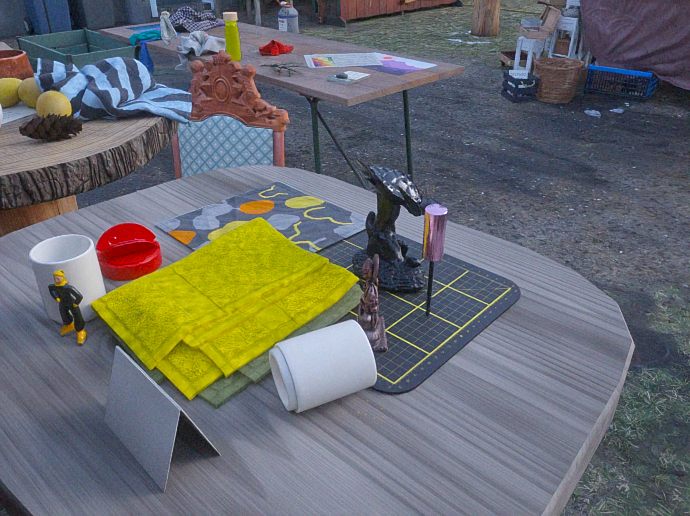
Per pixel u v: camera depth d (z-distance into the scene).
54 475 0.410
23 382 0.491
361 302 0.500
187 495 0.395
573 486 0.439
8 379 0.494
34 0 7.002
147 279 0.569
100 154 0.844
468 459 0.420
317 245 0.677
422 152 3.750
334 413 0.459
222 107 1.865
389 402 0.469
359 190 0.822
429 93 4.945
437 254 0.513
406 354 0.514
